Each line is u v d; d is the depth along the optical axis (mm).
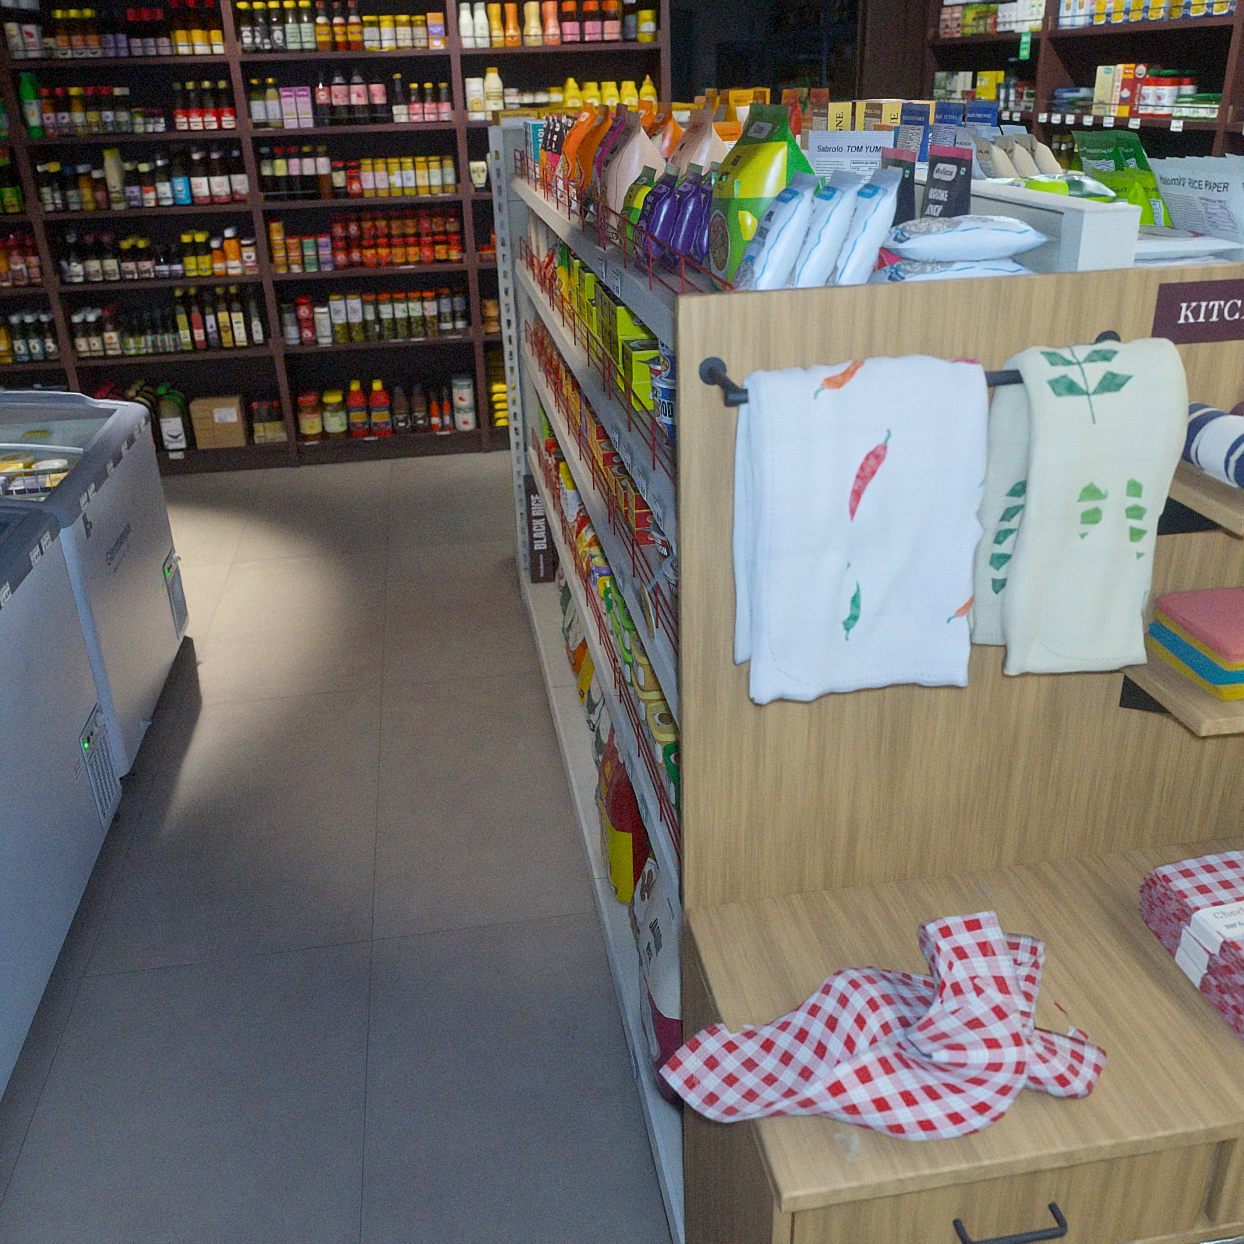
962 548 1084
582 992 2414
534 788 3111
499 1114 2137
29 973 2310
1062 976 1271
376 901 2703
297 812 3043
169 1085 2223
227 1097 2193
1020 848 1441
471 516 5053
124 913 2691
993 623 1209
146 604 3465
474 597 4265
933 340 1156
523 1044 2290
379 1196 1988
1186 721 1185
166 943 2593
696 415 1149
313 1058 2274
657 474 1676
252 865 2842
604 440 2499
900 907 1383
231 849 2904
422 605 4215
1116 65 4785
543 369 3313
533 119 3624
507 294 3808
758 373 1029
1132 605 1139
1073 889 1403
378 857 2856
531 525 3915
